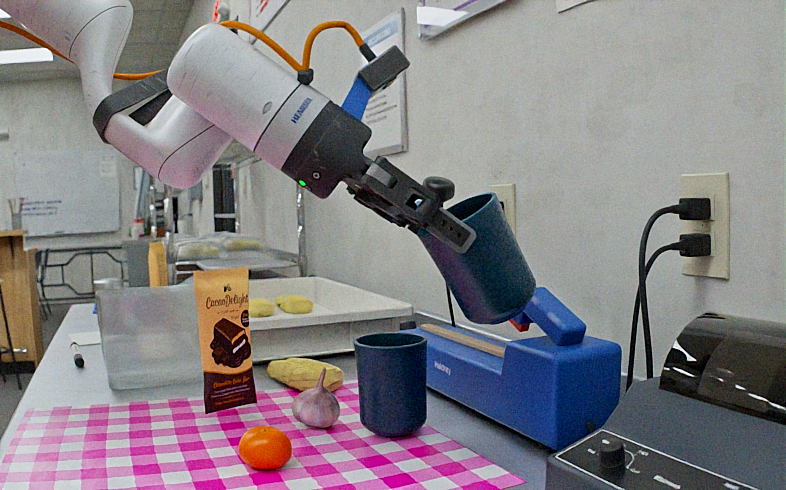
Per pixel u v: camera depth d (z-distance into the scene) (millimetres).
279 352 1039
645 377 724
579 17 834
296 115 516
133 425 706
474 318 579
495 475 570
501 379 683
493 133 1059
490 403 706
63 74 7427
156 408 777
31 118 7453
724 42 614
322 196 548
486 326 1112
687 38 663
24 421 686
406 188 502
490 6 1007
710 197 648
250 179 2924
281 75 523
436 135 1243
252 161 2868
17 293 4046
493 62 1043
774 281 580
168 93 619
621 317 802
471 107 1118
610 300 821
